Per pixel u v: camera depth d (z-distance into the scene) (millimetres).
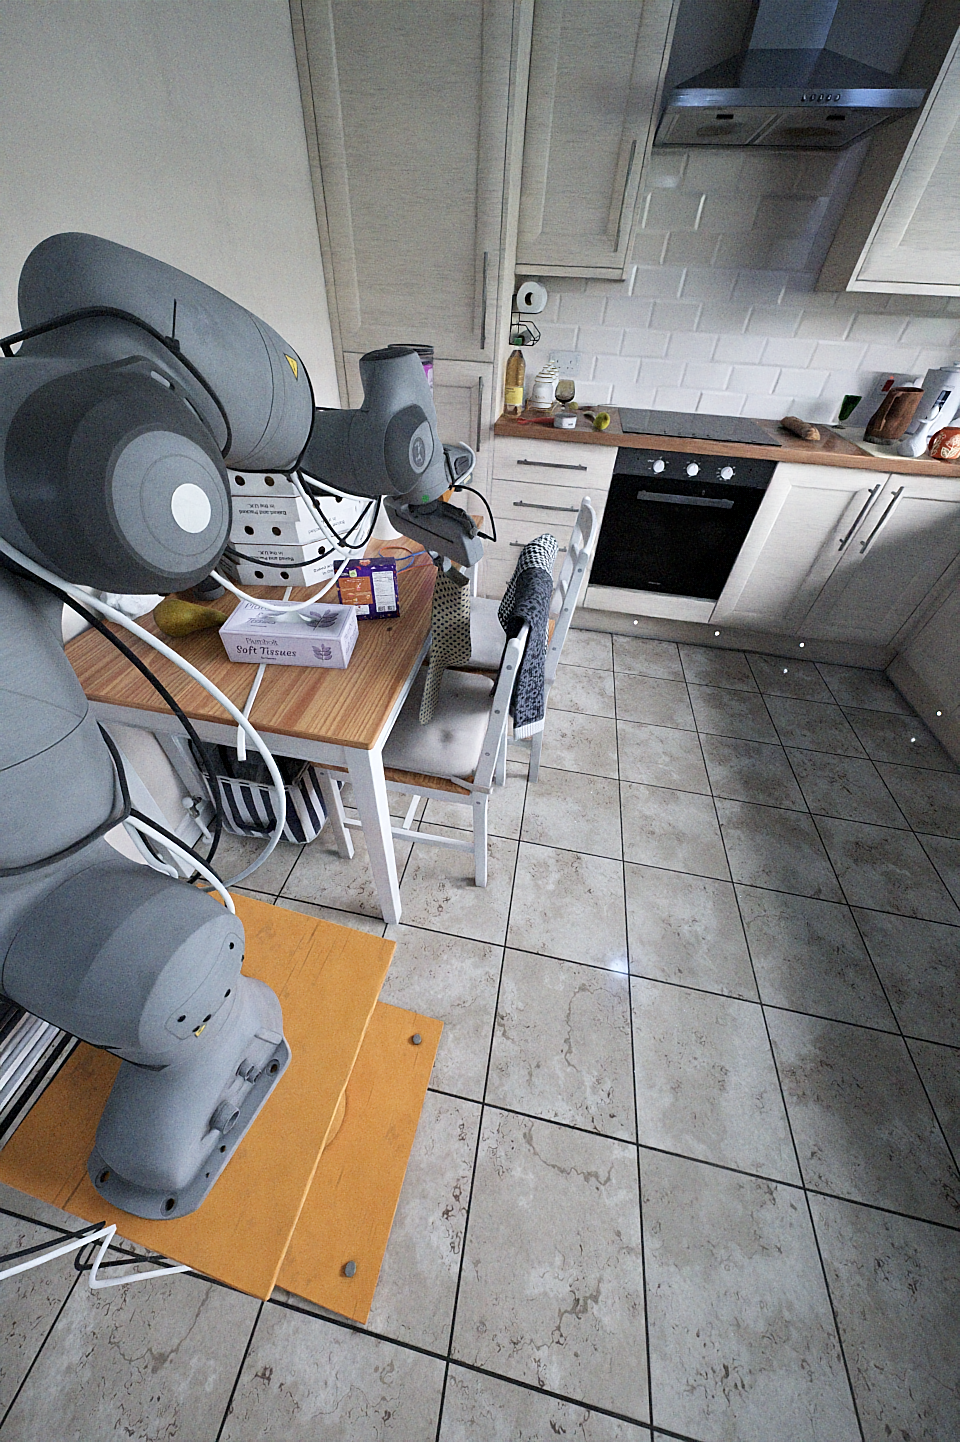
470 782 1092
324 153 1459
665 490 1892
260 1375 747
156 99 968
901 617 2038
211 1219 477
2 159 740
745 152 1659
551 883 1386
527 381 2225
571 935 1276
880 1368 775
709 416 2098
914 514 1785
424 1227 871
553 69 1428
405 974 1188
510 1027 1112
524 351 2151
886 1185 938
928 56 1362
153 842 1232
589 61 1409
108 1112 477
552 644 1271
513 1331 788
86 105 844
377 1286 817
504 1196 905
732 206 1744
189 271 1112
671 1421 731
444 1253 848
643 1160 950
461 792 1081
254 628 875
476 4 1231
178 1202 479
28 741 244
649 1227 882
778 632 2191
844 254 1654
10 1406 718
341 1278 814
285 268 1451
